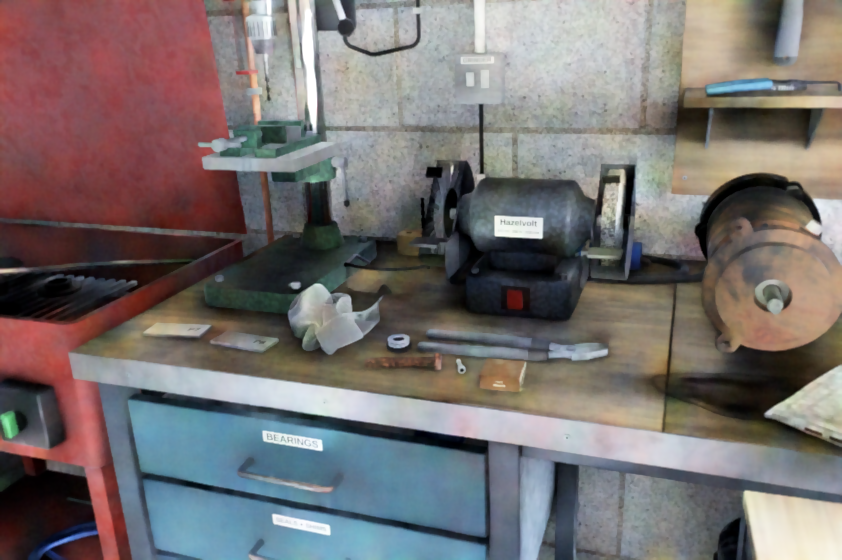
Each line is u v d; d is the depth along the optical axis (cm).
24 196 174.2
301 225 158.4
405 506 98.3
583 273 102.4
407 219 149.6
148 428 109.6
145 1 142.2
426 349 99.5
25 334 118.4
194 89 146.8
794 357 94.6
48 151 166.0
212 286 118.5
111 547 130.2
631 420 81.5
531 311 109.4
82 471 207.4
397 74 140.8
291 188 156.3
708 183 126.5
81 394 119.0
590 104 130.6
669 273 122.9
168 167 157.0
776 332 85.8
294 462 102.3
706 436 78.0
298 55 126.0
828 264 82.8
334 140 149.2
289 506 105.4
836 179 119.9
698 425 80.1
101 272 172.9
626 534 156.1
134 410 109.4
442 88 138.5
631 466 85.4
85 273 174.7
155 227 165.1
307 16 124.1
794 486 76.1
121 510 130.0
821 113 108.8
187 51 143.8
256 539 109.6
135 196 163.3
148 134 155.1
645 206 133.1
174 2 140.3
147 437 110.3
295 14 123.8
